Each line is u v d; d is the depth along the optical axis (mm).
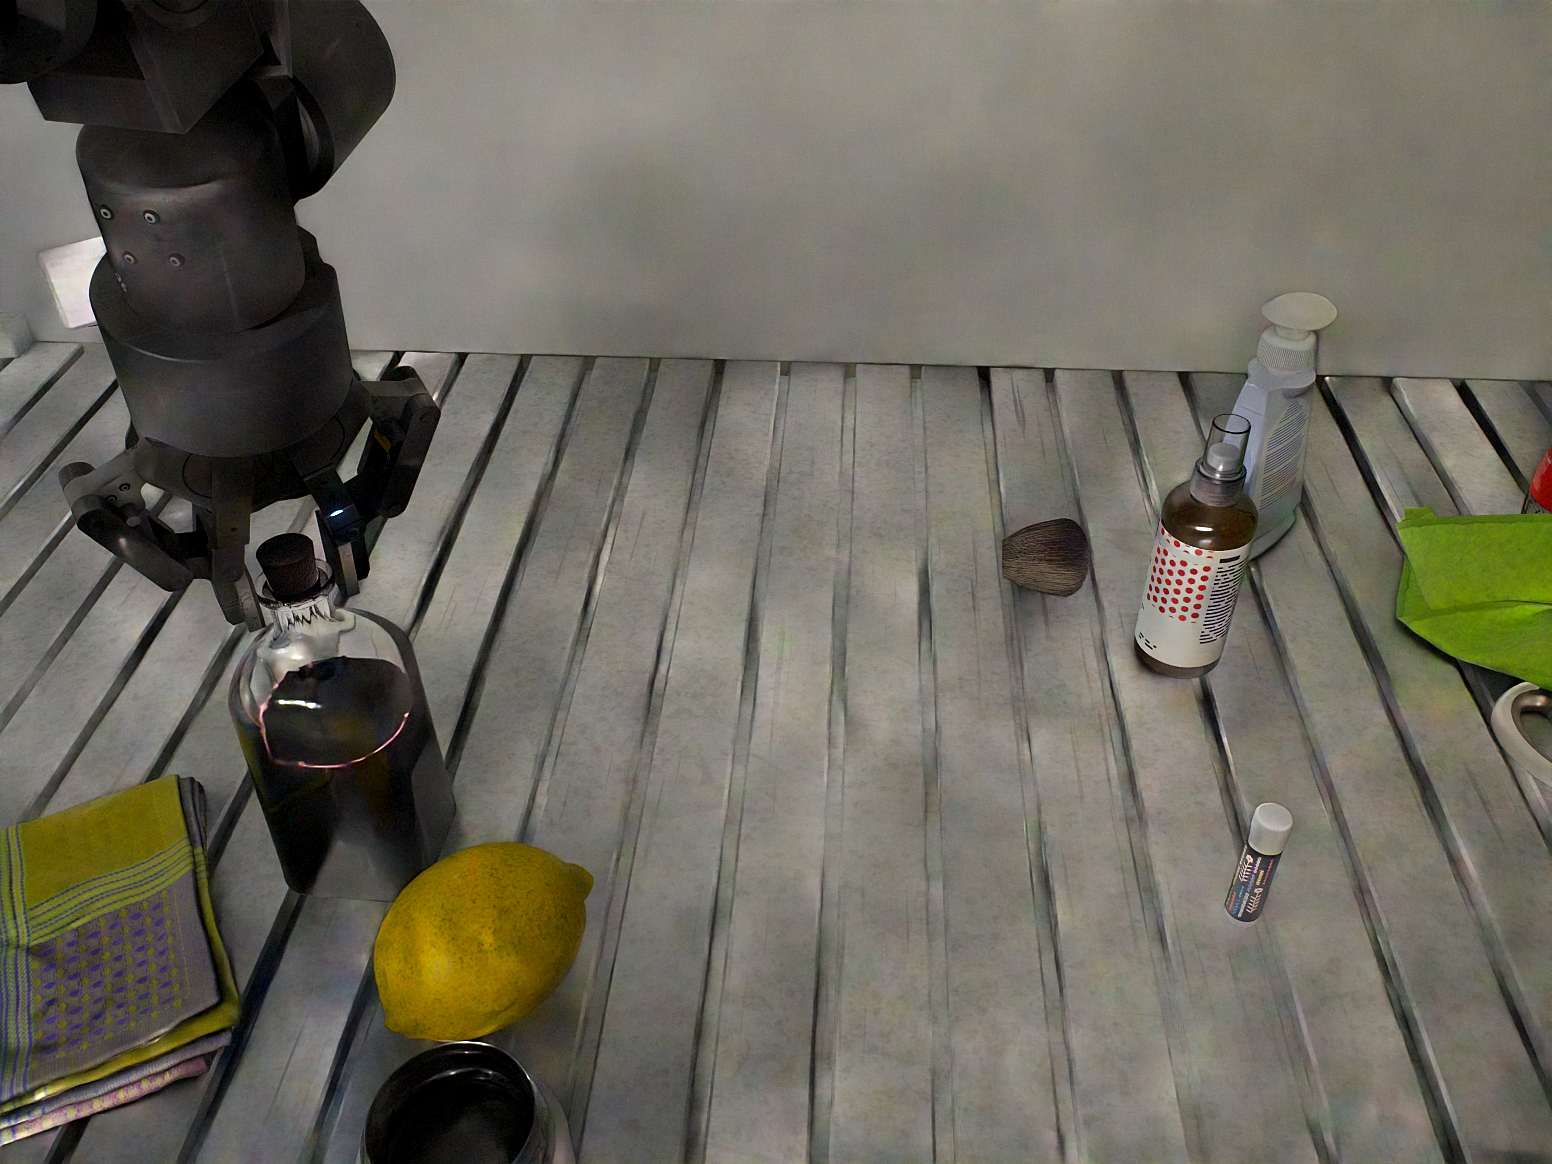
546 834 658
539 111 913
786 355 1021
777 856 646
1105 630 779
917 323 997
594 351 1030
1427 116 878
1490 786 679
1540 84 860
